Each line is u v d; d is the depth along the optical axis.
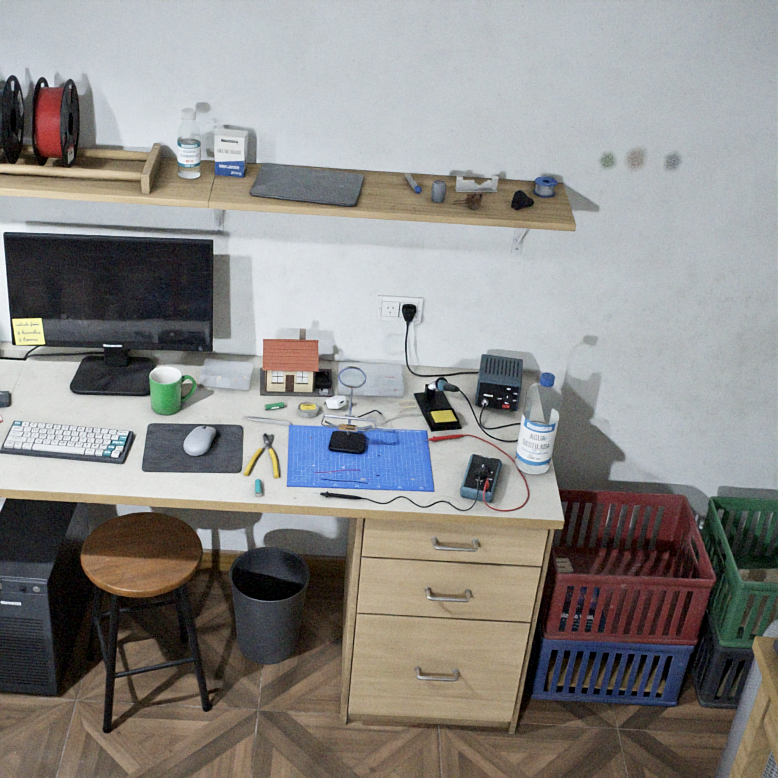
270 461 2.904
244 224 3.081
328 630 3.514
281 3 2.779
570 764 3.169
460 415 3.114
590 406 3.370
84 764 3.073
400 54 2.839
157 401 3.009
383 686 3.123
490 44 2.824
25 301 3.020
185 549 3.061
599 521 3.591
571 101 2.896
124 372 3.155
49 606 3.061
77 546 3.322
